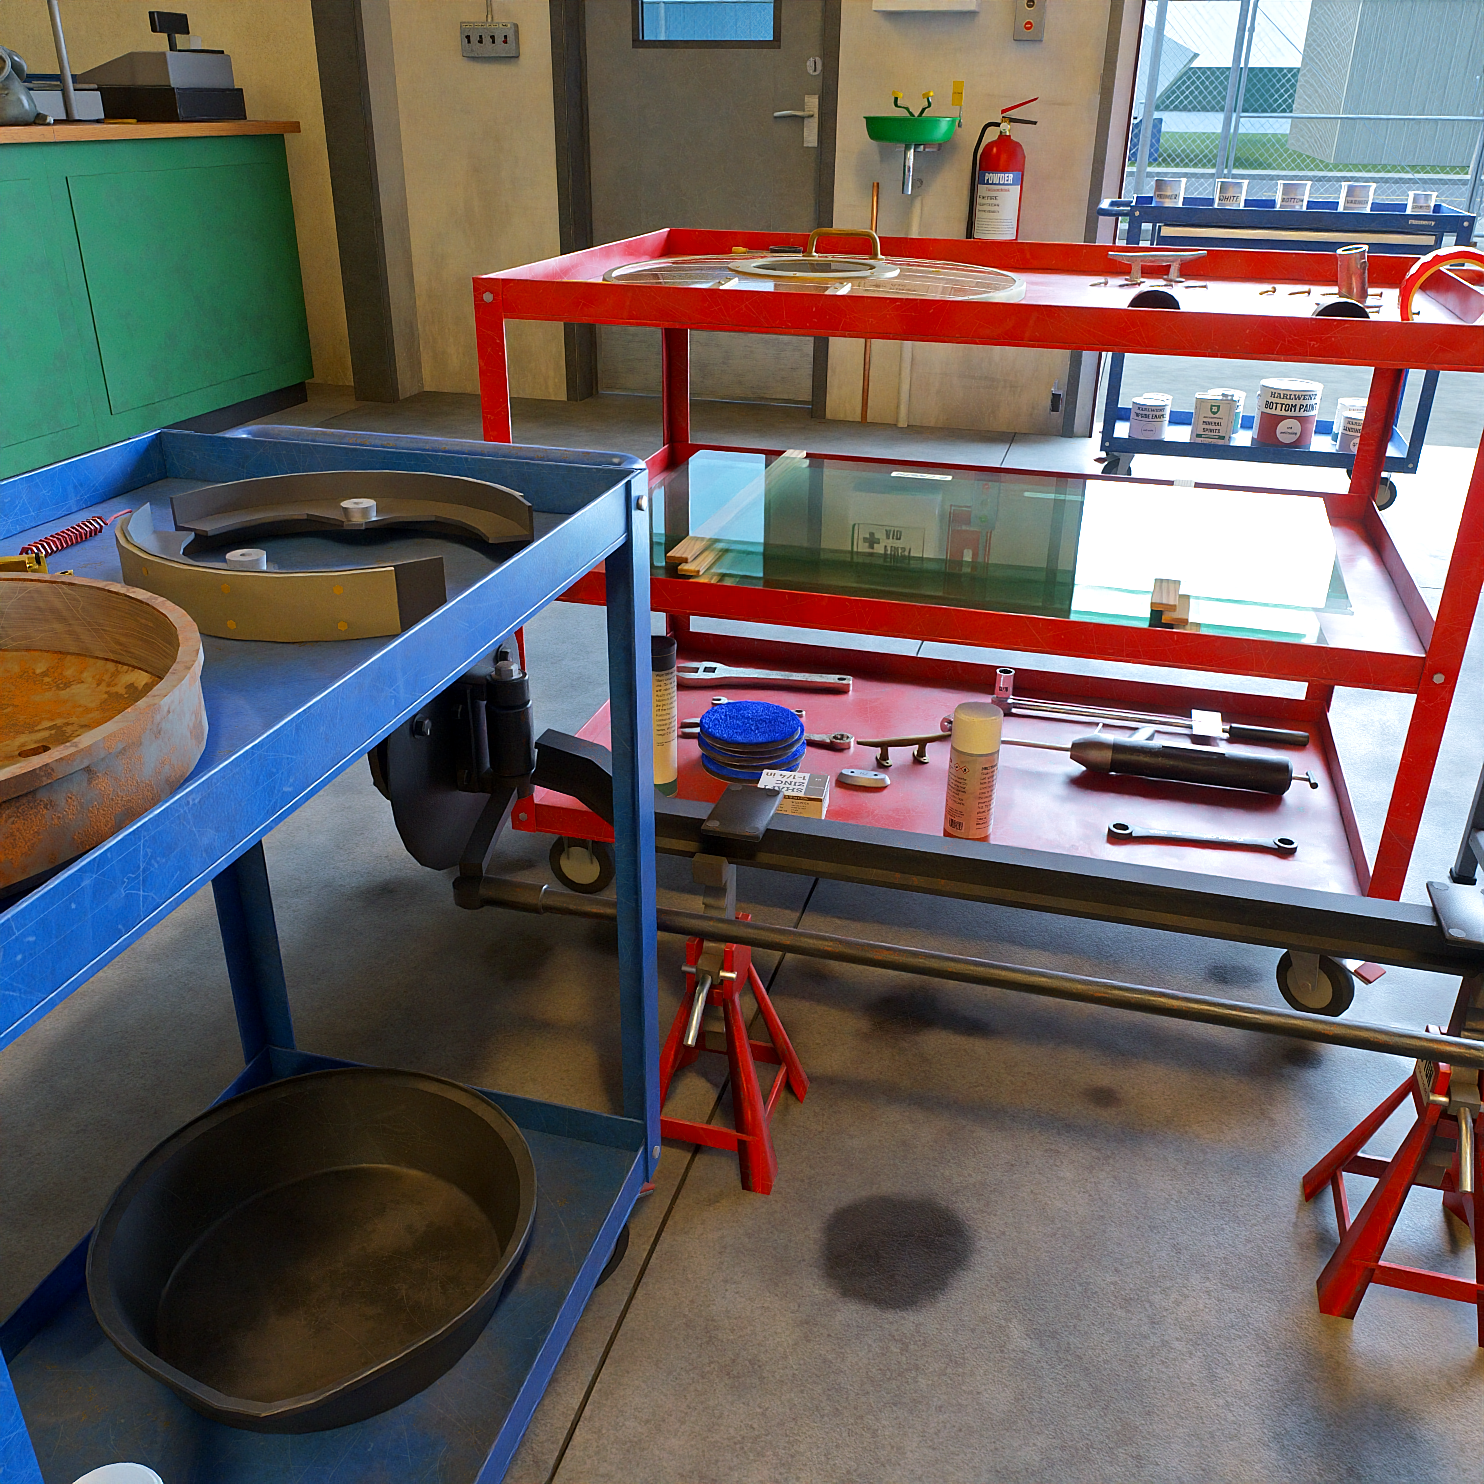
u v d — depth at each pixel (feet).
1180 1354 4.125
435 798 4.456
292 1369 3.502
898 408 15.692
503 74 15.462
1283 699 7.260
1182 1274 4.407
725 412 16.380
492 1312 3.648
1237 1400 3.981
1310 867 5.891
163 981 5.793
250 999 4.401
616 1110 5.089
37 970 1.542
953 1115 5.085
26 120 11.948
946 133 13.603
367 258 15.937
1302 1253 4.493
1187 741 7.040
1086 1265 4.436
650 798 3.673
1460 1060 3.489
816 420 16.031
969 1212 4.642
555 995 5.734
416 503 3.199
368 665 2.165
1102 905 4.199
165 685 1.902
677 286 4.932
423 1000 5.692
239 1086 4.378
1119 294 5.863
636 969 3.961
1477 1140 4.076
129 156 13.075
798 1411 3.931
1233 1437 3.870
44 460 12.529
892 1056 5.394
